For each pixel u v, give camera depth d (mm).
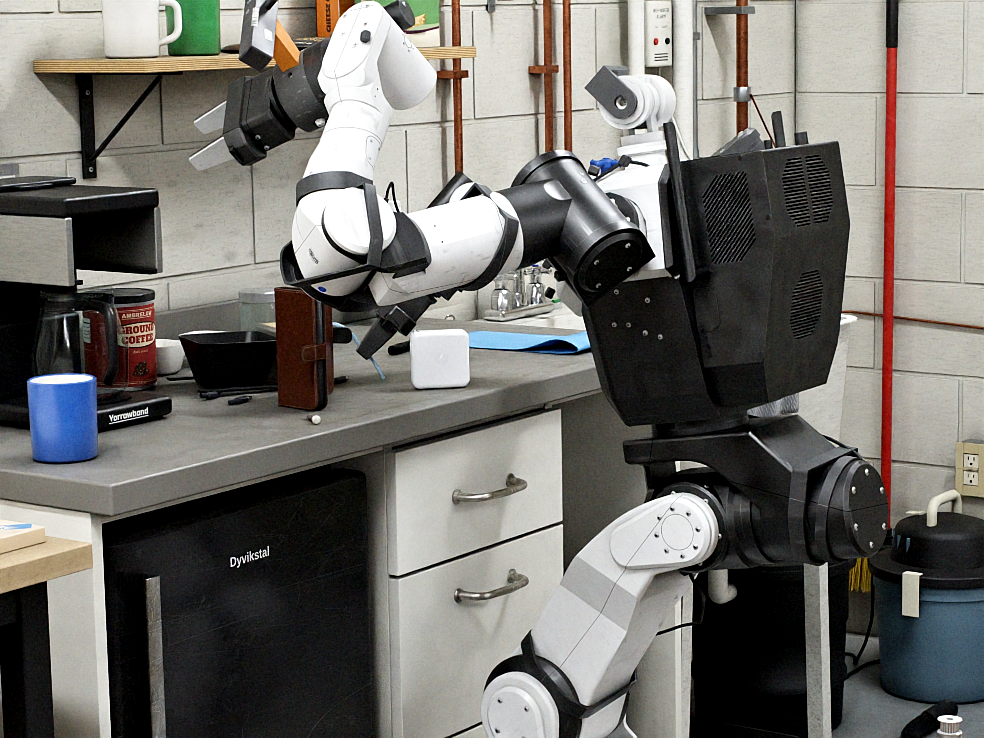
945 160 4989
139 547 2727
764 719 4508
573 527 3827
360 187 2446
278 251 3790
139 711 2748
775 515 2685
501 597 3296
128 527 2751
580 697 2890
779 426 2738
